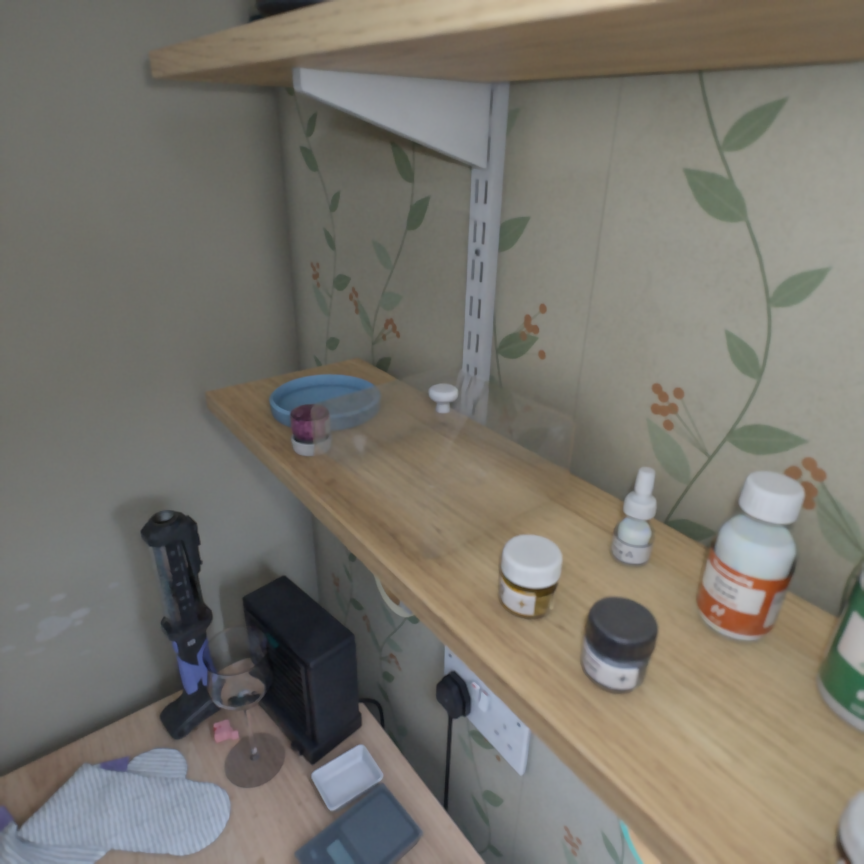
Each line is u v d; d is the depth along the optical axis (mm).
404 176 585
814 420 344
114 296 721
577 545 404
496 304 528
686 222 373
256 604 839
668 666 314
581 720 284
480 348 544
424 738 897
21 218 639
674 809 248
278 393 590
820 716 289
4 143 609
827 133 303
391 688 948
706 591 333
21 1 578
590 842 627
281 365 890
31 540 767
